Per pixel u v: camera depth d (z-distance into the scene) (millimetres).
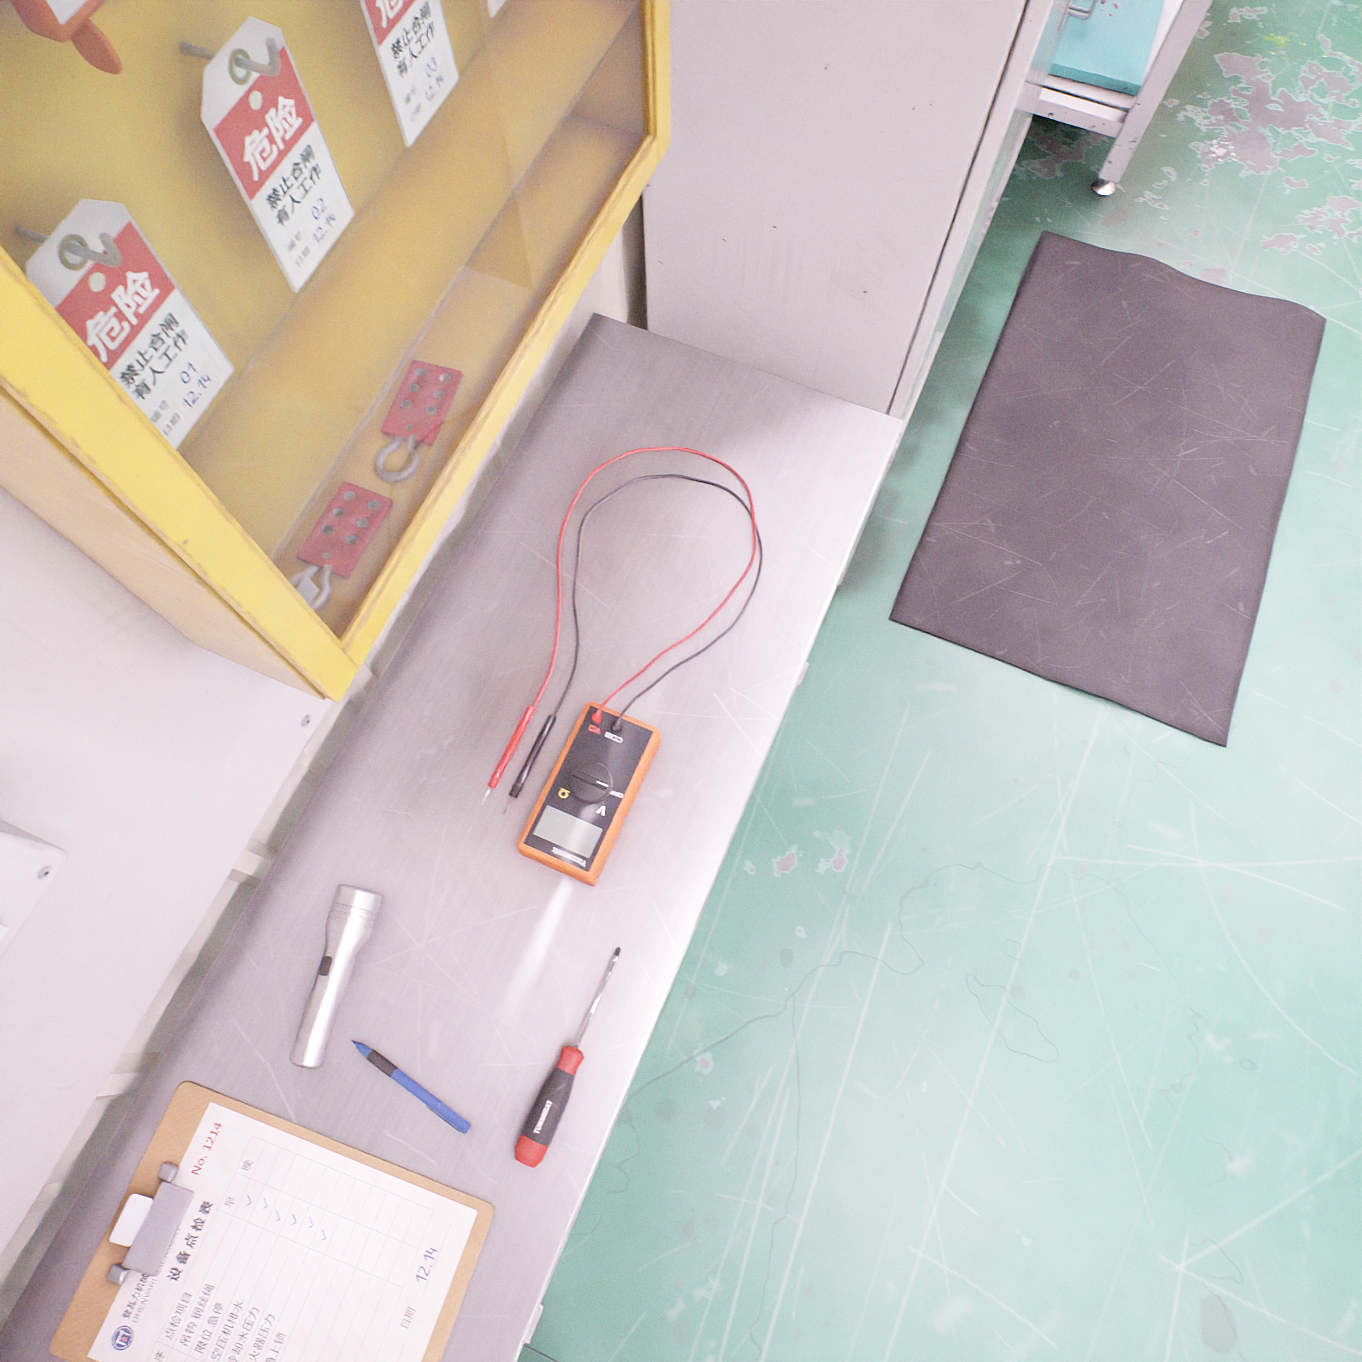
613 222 839
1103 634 1936
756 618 1055
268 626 573
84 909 709
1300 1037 1669
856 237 1109
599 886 949
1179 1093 1636
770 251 1181
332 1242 834
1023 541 2014
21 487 487
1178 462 2082
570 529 1094
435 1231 837
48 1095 755
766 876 1765
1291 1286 1534
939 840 1791
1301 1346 1504
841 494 1112
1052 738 1864
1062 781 1833
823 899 1751
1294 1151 1604
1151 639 1934
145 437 425
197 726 755
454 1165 859
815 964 1709
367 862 956
